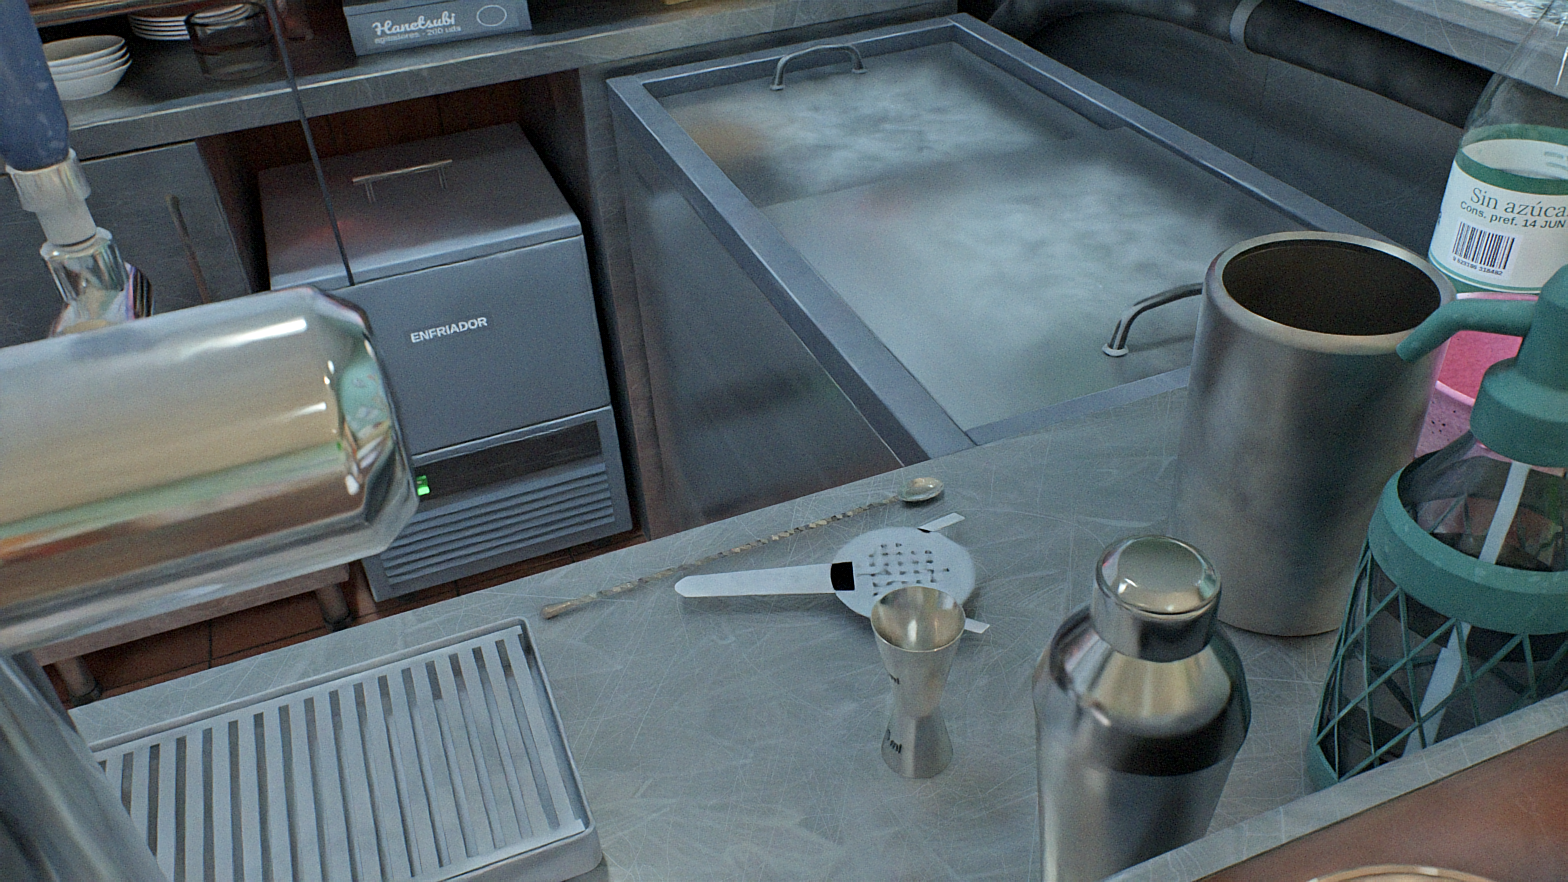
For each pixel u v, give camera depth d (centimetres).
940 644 63.9
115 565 31.9
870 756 67.0
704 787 65.9
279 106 152.8
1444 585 51.5
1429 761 40.6
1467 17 101.8
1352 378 61.3
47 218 39.8
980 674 71.3
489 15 163.0
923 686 61.7
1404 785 39.9
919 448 93.7
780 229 125.9
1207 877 37.8
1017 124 149.1
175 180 153.1
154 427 31.5
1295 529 67.3
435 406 187.4
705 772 66.8
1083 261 116.4
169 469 31.5
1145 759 46.8
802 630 75.1
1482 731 41.5
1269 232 118.9
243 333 33.0
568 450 199.9
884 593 75.4
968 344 105.7
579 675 73.2
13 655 36.2
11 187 146.9
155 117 148.4
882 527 82.5
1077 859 52.6
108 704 73.6
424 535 198.6
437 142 209.0
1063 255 117.7
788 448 127.8
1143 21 157.0
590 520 209.6
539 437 196.6
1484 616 51.0
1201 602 45.2
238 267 161.7
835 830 63.2
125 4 140.6
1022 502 83.8
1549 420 47.9
